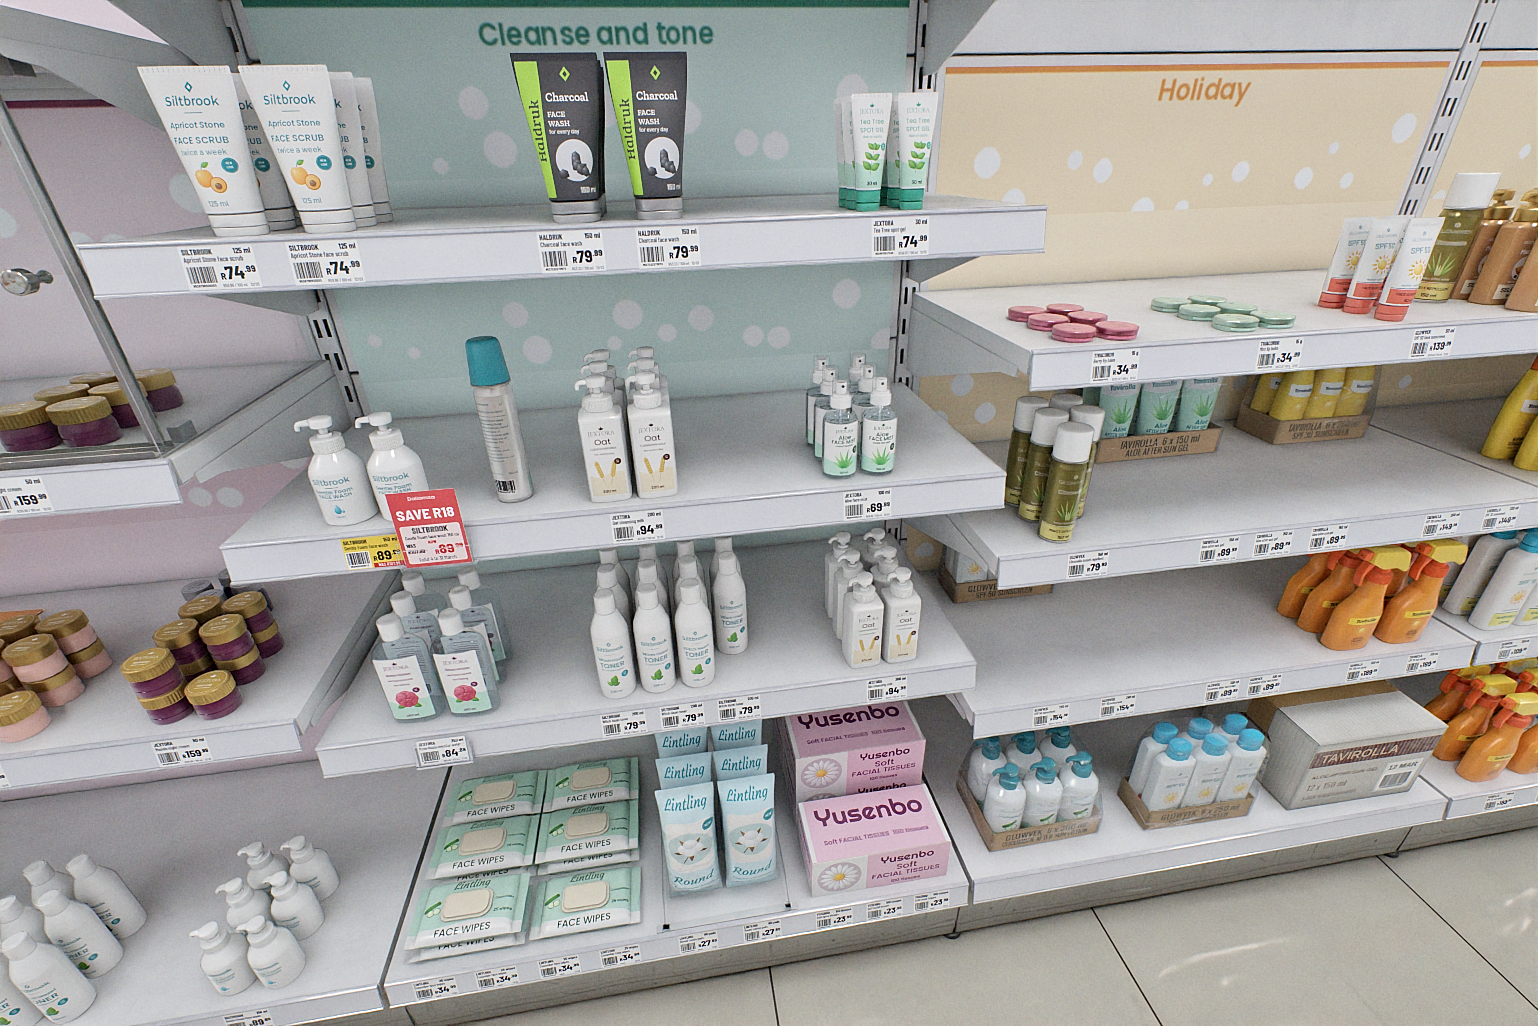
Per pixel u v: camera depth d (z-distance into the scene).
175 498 0.686
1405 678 1.485
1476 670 1.244
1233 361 0.809
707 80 0.931
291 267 0.610
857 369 0.887
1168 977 1.139
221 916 1.078
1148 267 1.156
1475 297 0.930
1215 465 1.141
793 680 0.957
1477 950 1.165
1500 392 1.403
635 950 1.031
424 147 0.916
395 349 1.028
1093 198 1.088
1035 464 0.945
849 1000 1.121
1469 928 1.198
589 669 0.988
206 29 0.787
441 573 1.213
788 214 0.692
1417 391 1.368
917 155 0.673
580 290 1.030
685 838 0.995
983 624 1.221
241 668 0.894
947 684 0.983
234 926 1.003
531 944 1.027
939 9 0.895
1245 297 1.007
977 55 0.972
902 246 0.685
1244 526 0.958
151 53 0.706
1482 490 1.037
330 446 0.729
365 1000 0.983
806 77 0.948
